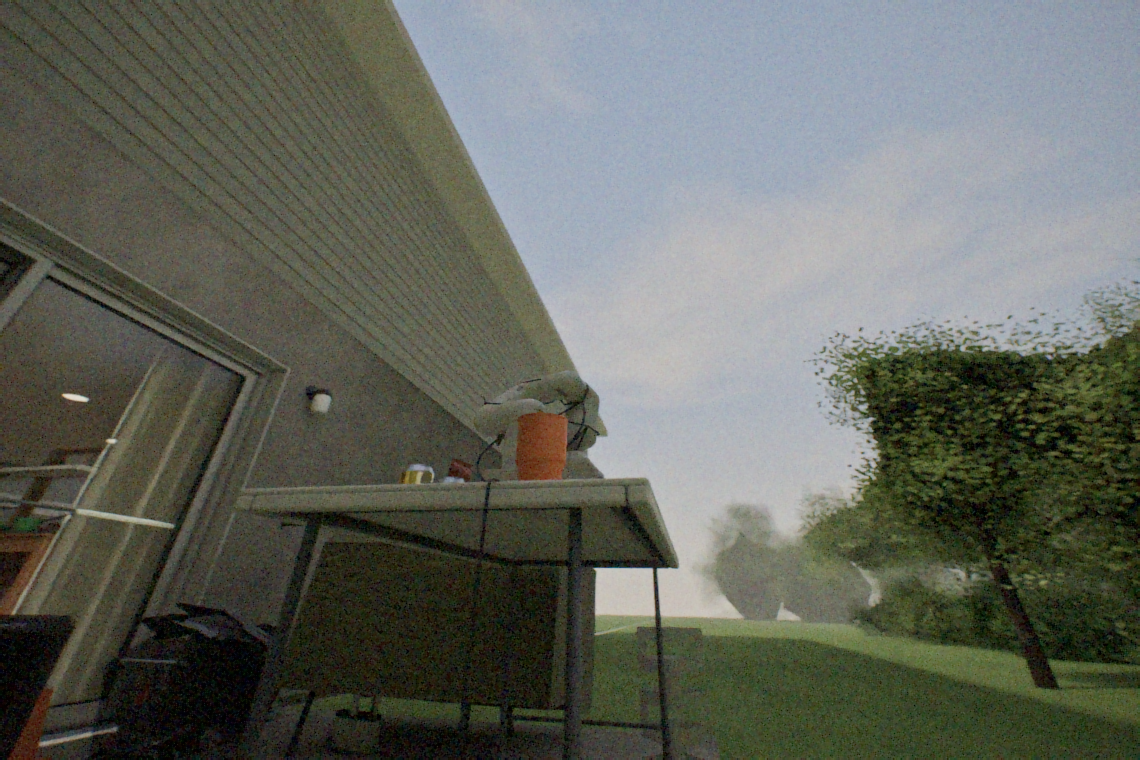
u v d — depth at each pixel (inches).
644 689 67.28
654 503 28.81
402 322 174.06
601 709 115.96
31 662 44.68
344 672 68.79
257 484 108.97
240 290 109.85
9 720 45.50
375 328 157.47
